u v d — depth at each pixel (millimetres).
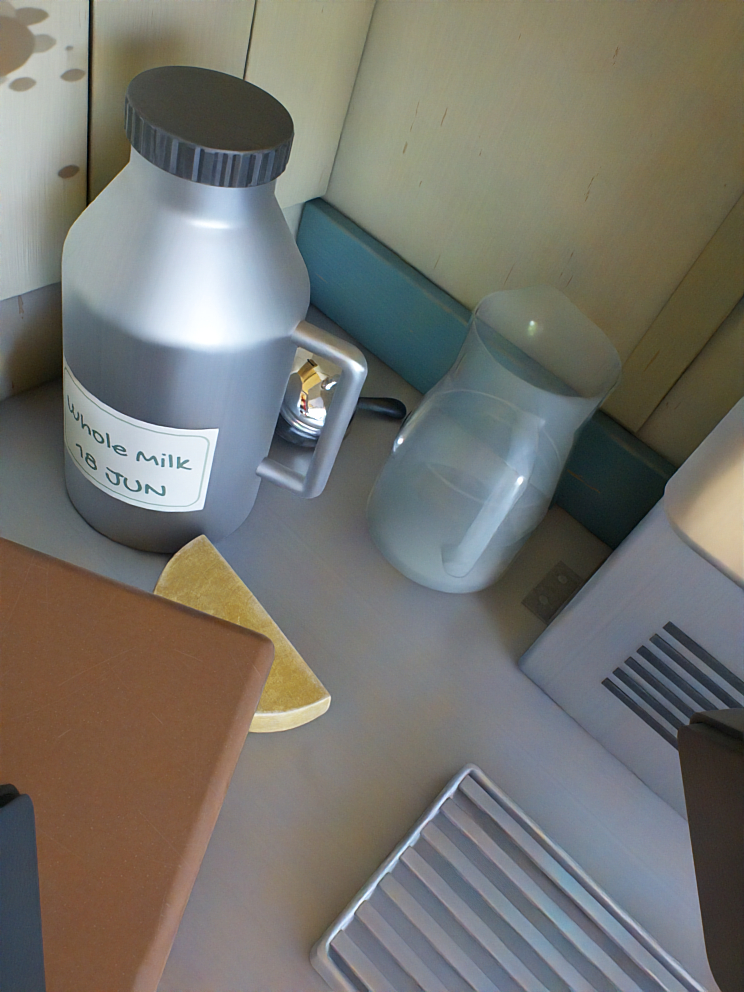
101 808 265
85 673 293
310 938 400
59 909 243
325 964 376
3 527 502
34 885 91
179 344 385
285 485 509
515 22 522
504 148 567
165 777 277
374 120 629
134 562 512
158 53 464
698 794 89
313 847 429
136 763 277
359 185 668
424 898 424
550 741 512
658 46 473
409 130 612
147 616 315
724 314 511
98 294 383
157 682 298
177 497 476
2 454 538
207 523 509
